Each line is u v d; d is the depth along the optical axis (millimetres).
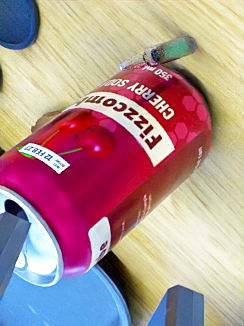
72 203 298
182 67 364
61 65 423
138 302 520
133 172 320
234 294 444
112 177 312
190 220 430
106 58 395
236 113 359
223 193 399
